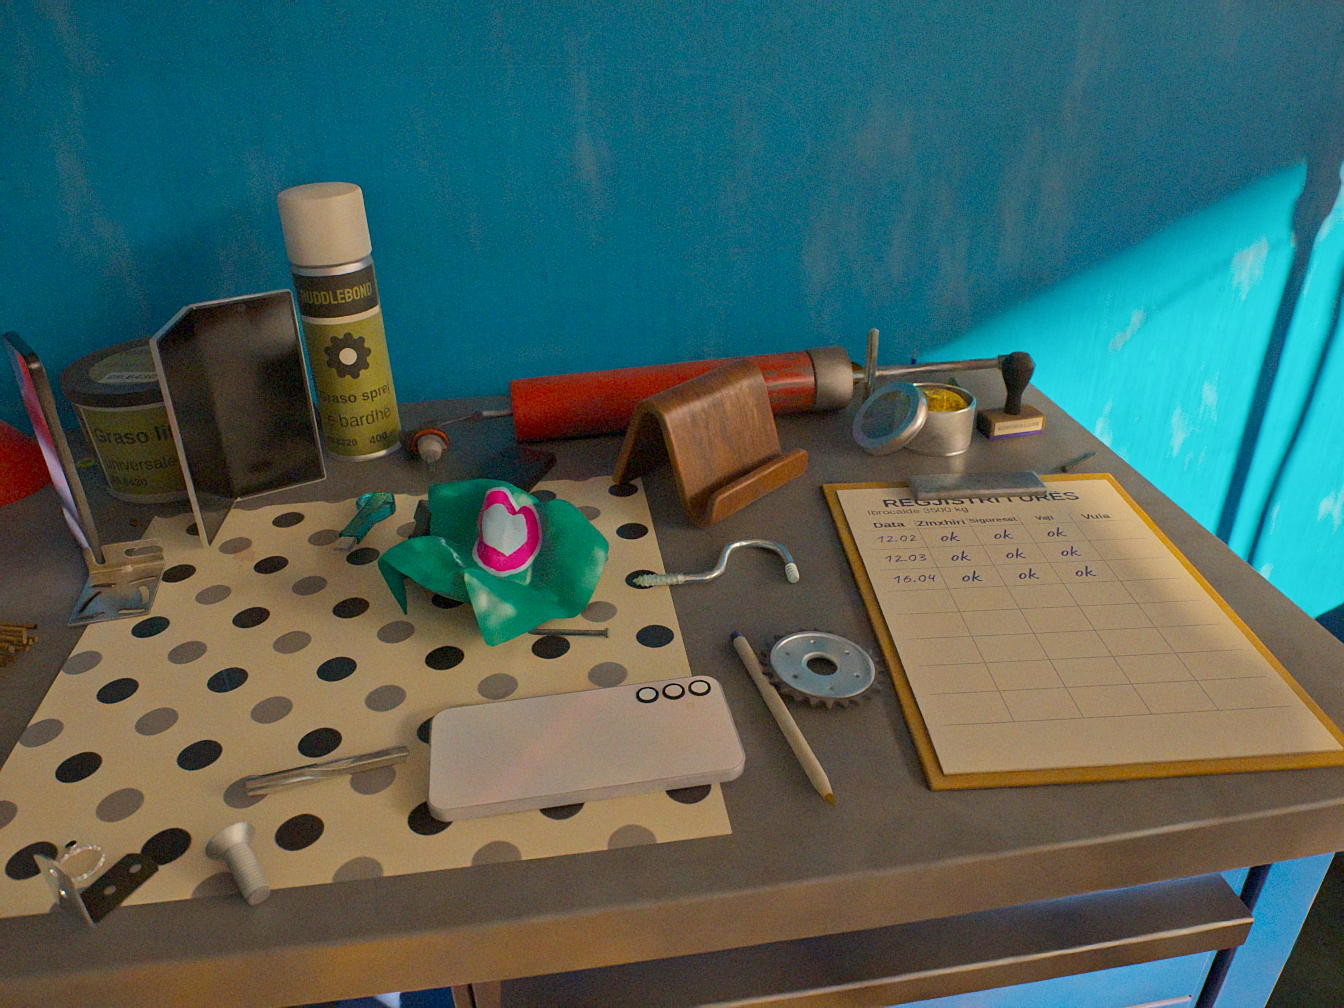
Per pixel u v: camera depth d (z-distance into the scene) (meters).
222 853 0.449
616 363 0.958
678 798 0.491
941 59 0.864
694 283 0.931
